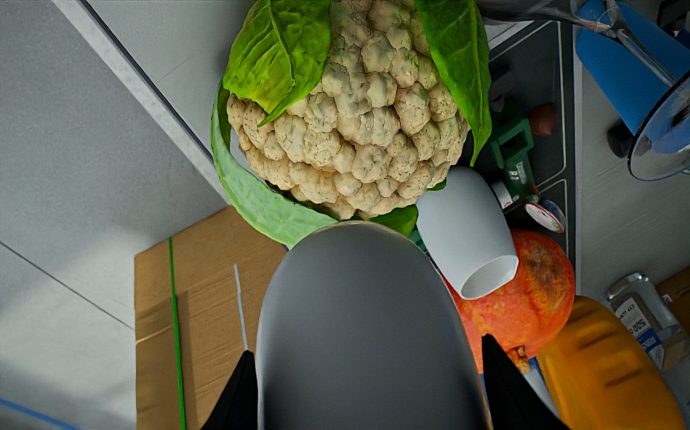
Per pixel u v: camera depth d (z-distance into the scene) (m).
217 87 0.355
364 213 0.301
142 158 1.647
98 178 1.663
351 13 0.255
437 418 0.112
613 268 0.692
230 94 0.318
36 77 1.385
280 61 0.253
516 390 0.107
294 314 0.147
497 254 0.395
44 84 1.403
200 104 0.361
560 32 0.386
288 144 0.264
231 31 0.329
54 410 2.645
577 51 0.392
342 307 0.138
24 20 1.276
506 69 0.378
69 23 1.306
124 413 2.824
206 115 0.369
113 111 1.508
